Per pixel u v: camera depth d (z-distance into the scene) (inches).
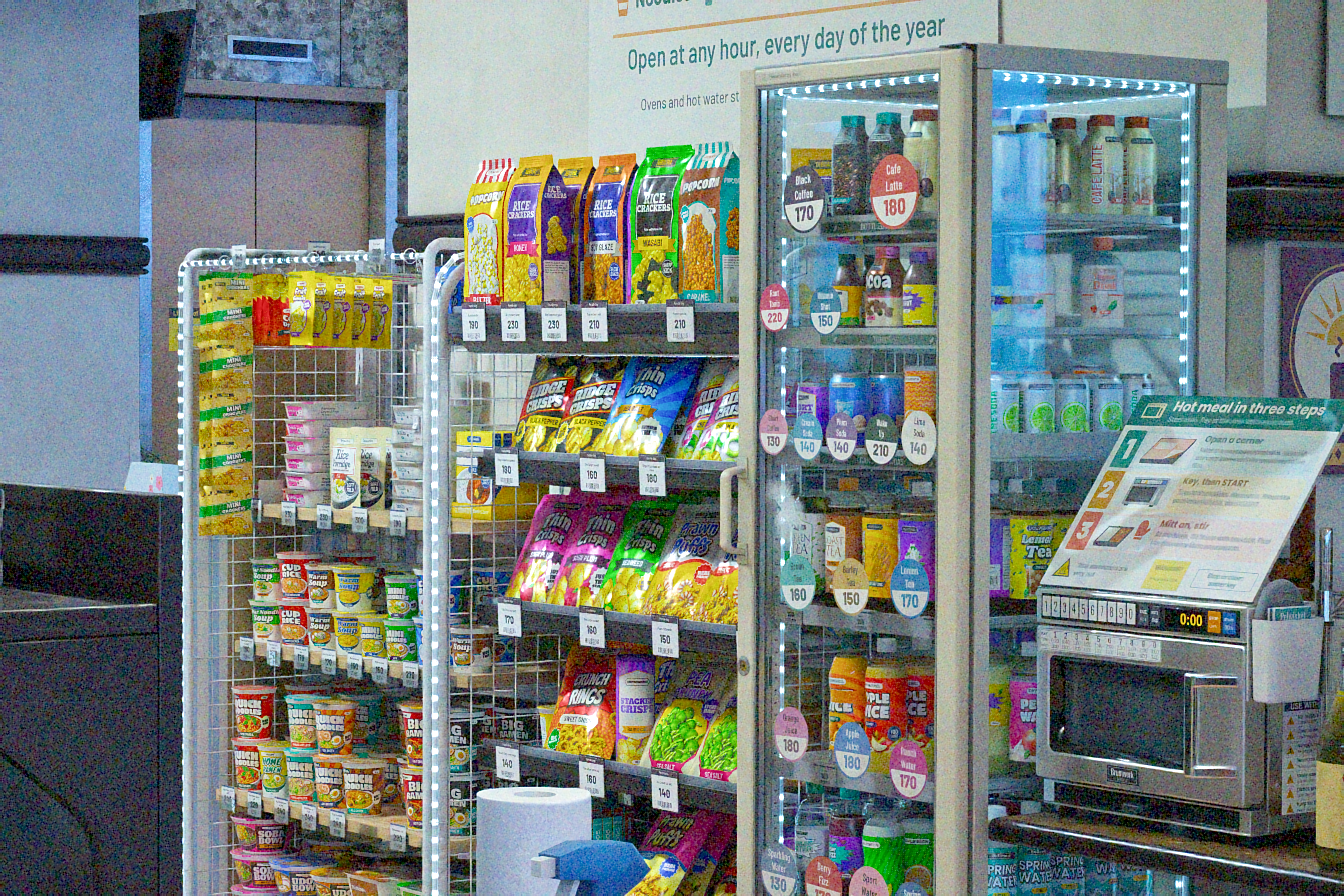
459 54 279.14
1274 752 179.99
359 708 268.81
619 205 231.71
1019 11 223.12
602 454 230.37
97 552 97.71
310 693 276.01
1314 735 181.79
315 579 266.84
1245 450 187.06
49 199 379.28
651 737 230.69
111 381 384.47
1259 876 174.20
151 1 451.69
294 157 469.92
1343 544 210.27
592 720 236.84
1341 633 182.87
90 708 93.45
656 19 255.93
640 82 257.75
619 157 233.71
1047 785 192.11
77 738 93.24
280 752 269.57
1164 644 183.37
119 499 96.52
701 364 234.59
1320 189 207.09
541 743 252.76
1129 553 188.25
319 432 268.21
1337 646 182.71
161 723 94.78
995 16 224.61
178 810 95.18
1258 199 204.45
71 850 99.38
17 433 377.67
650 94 256.71
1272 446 185.71
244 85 459.79
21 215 377.28
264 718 273.58
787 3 242.82
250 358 272.43
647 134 257.10
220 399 270.77
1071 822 189.35
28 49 377.28
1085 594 188.51
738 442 222.17
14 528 102.24
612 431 233.27
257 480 280.01
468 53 278.01
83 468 382.65
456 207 279.86
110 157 383.67
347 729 262.97
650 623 227.31
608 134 261.32
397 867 261.21
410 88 285.48
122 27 384.15
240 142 464.76
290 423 269.88
